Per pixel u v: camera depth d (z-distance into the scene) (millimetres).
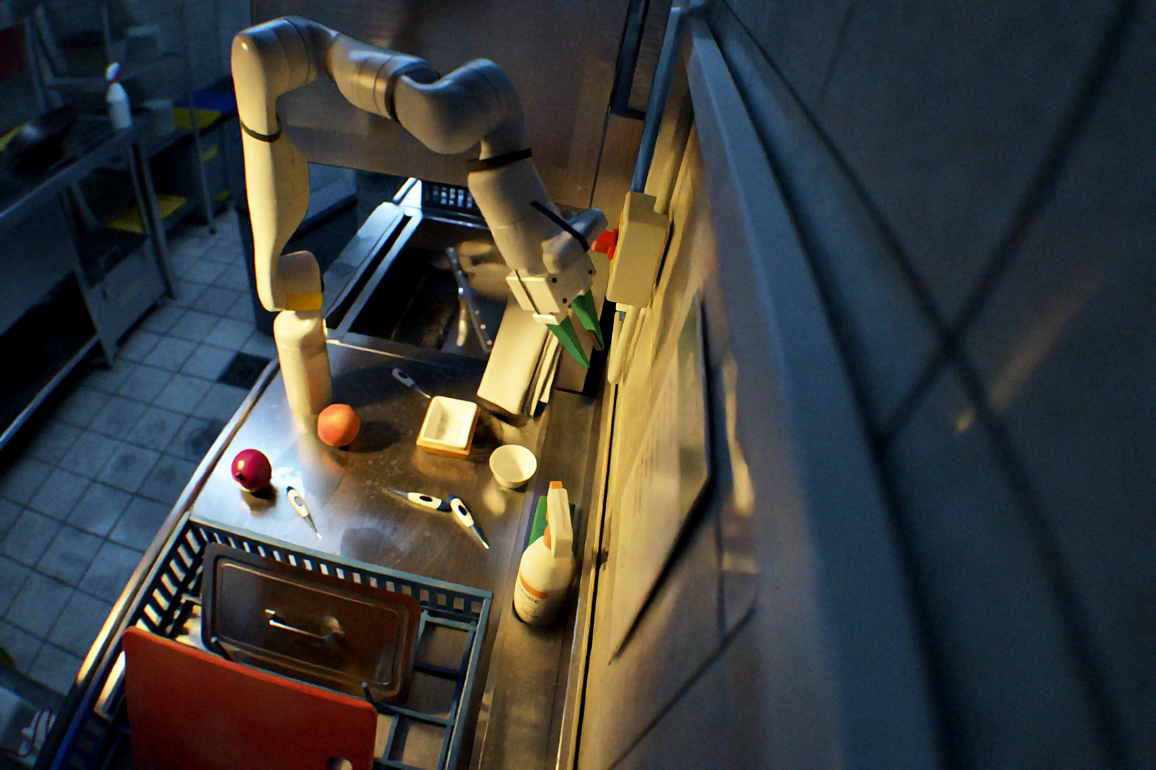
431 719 772
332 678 775
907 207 194
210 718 583
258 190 774
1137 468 87
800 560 155
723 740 258
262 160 732
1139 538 83
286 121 986
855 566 147
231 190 3311
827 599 139
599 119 937
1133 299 93
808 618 142
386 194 3035
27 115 1987
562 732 668
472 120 525
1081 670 88
